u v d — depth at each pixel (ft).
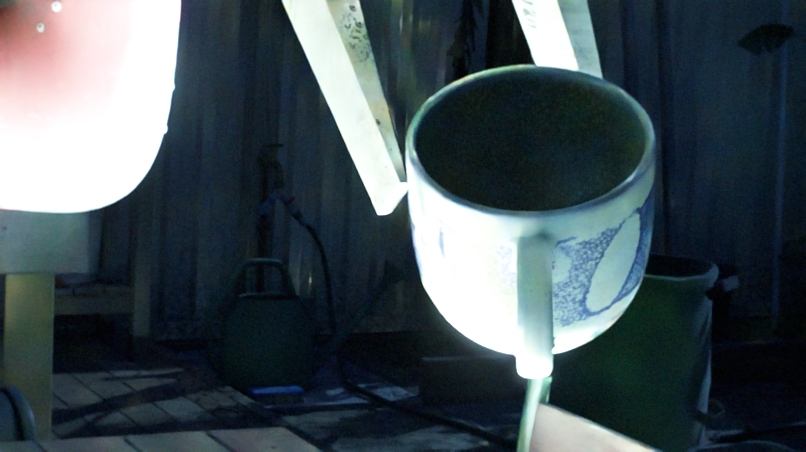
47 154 4.072
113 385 16.743
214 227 19.744
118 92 4.088
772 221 23.208
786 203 23.169
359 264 20.610
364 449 16.240
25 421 9.149
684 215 22.555
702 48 22.237
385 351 20.073
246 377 17.677
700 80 22.290
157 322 19.532
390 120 2.211
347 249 20.438
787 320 23.249
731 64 22.444
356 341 20.457
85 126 4.071
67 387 16.541
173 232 19.453
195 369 17.614
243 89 19.569
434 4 20.541
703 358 16.329
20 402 9.255
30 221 8.461
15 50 4.048
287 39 19.797
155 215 19.415
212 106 19.437
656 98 22.006
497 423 17.529
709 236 22.740
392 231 20.737
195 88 19.402
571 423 5.416
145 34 4.096
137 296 17.688
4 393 9.412
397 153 2.191
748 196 22.969
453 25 20.602
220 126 19.598
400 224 20.764
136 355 17.773
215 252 19.794
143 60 4.110
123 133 4.125
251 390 17.374
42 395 10.388
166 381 17.055
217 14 19.302
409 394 18.160
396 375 18.998
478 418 17.635
